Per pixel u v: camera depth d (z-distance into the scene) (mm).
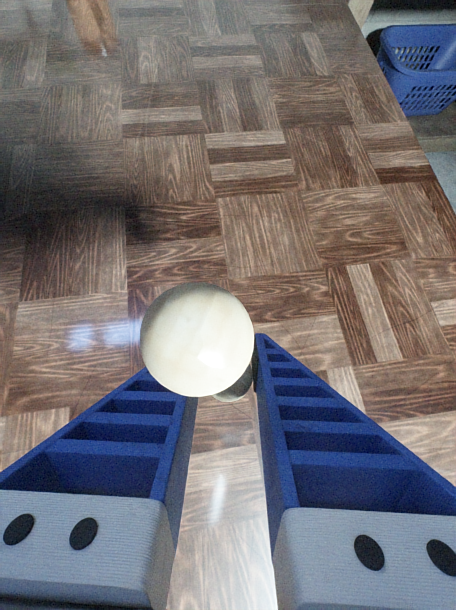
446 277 293
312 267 289
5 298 262
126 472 61
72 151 328
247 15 441
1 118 340
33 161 320
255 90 380
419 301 281
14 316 256
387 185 333
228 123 356
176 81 379
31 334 251
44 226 291
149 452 58
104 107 355
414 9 1396
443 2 1384
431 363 260
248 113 364
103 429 67
